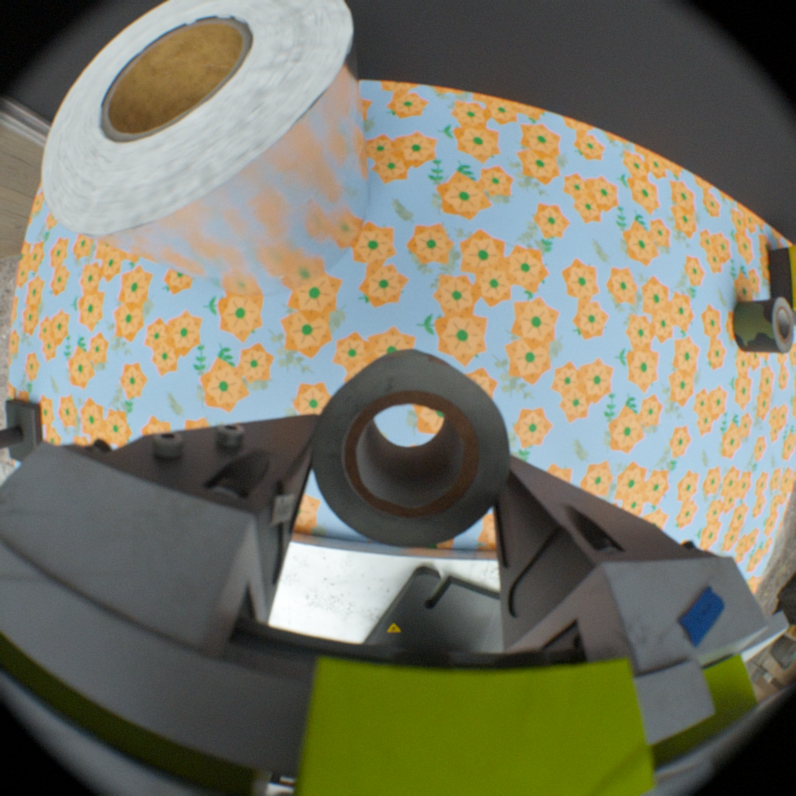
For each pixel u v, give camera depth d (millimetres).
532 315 224
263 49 77
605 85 155
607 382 229
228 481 52
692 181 212
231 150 81
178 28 73
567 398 230
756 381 232
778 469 243
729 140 144
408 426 230
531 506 76
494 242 219
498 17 123
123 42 71
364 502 87
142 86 88
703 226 217
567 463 235
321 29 76
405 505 87
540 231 218
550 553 64
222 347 223
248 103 80
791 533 1184
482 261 220
